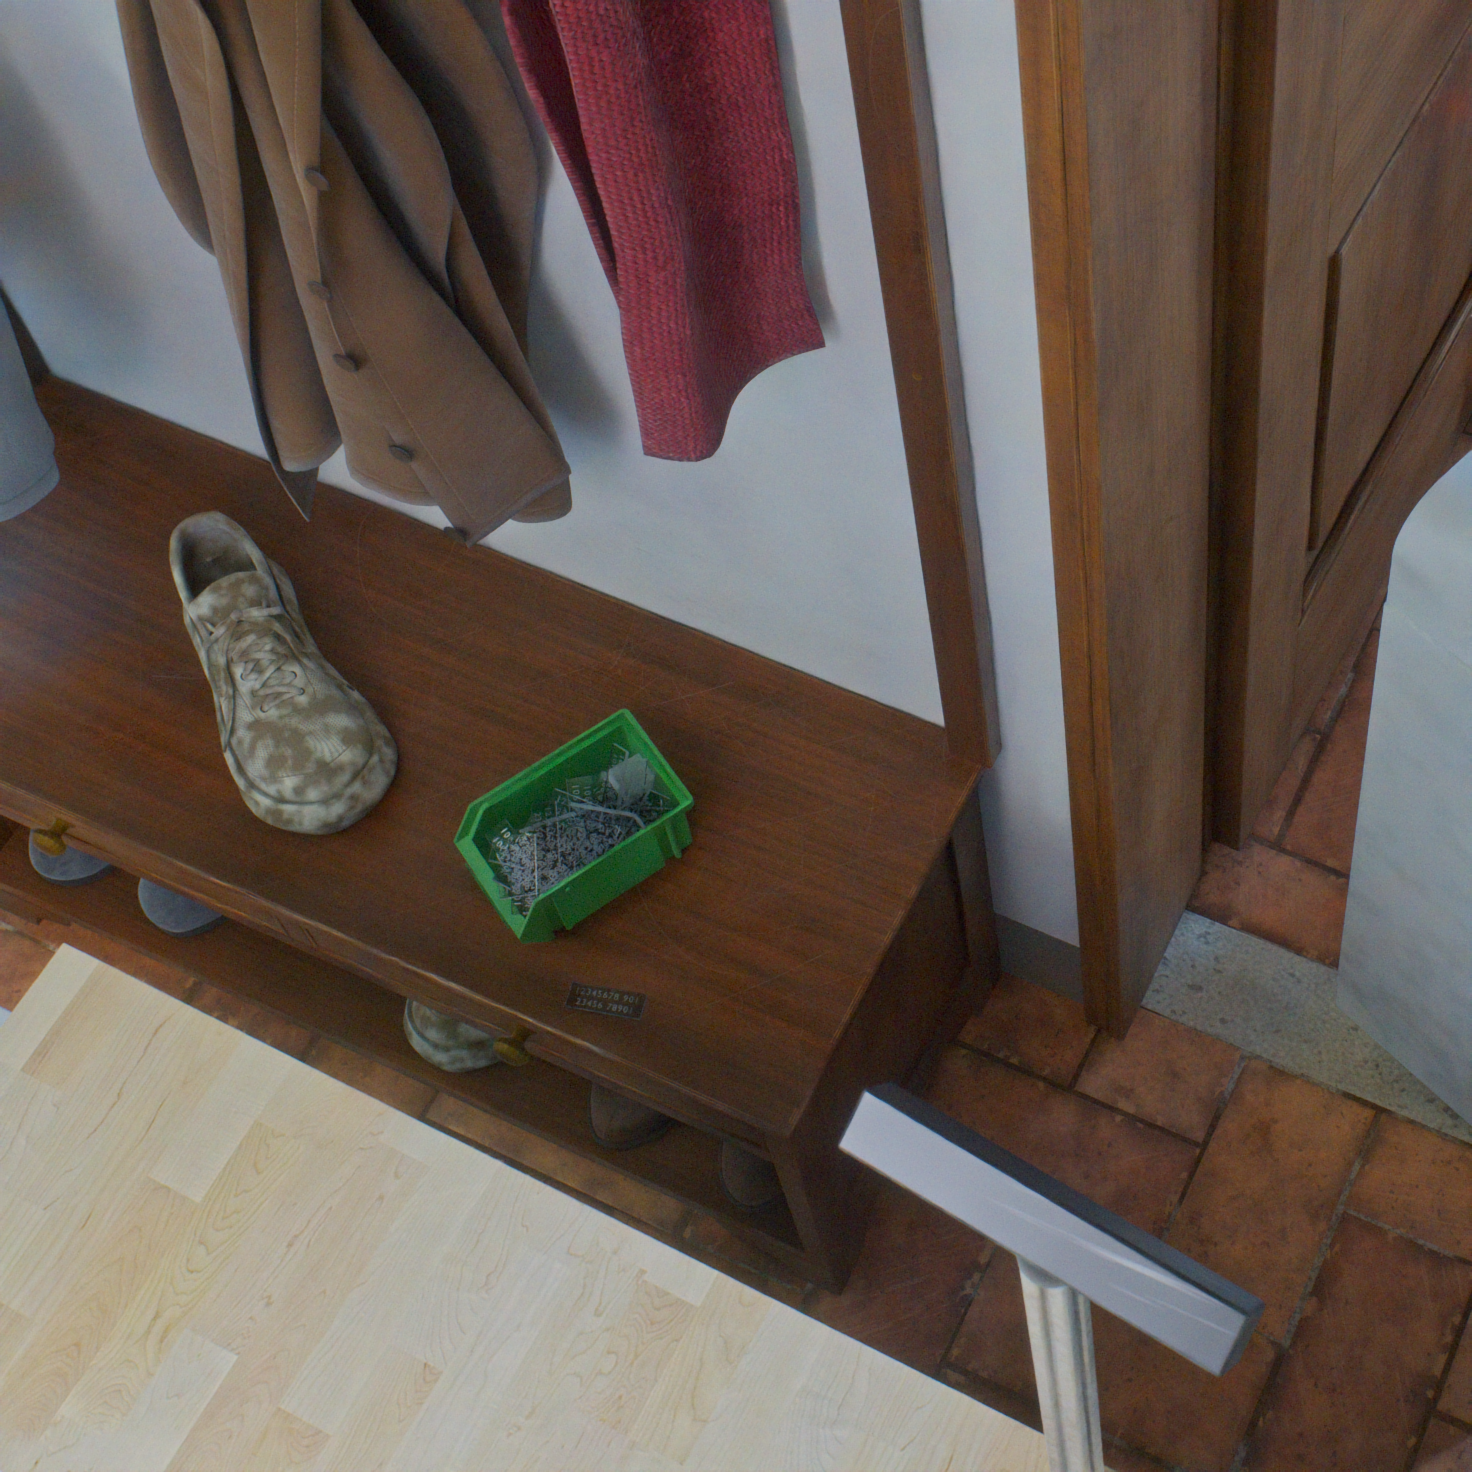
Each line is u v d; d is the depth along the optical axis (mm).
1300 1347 2355
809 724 2188
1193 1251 2407
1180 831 2429
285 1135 1583
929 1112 1032
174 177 1628
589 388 1991
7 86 2015
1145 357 1738
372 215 1635
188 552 2220
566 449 2088
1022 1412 2332
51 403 2399
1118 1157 2458
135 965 2599
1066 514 1797
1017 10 1407
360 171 1669
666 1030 2042
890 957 2196
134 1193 1566
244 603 2141
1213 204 1770
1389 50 1950
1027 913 2426
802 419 1888
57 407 2396
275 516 2322
